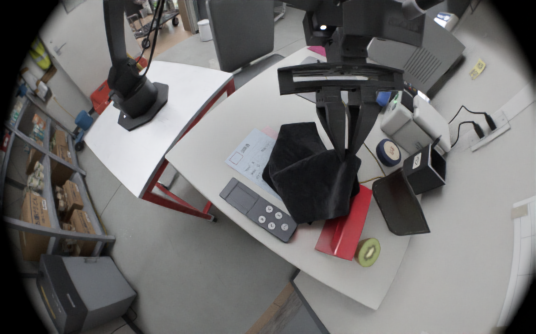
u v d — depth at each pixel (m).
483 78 0.169
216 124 0.356
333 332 0.279
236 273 0.852
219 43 0.584
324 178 0.223
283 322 0.611
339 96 0.147
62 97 0.673
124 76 0.272
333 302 0.386
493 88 0.133
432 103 0.469
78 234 0.474
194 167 0.315
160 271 0.789
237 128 0.355
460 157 0.239
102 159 0.320
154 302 0.697
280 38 1.824
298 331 0.466
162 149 0.348
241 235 0.937
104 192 0.909
